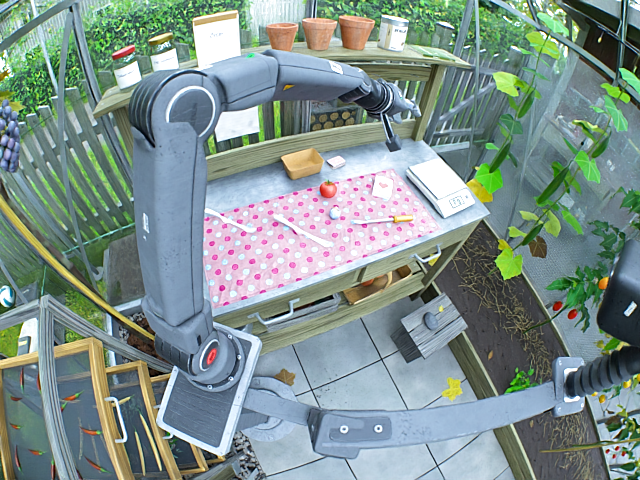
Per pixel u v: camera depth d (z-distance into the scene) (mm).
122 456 288
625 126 455
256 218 849
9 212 196
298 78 255
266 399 456
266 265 755
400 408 1258
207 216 842
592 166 680
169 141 173
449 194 918
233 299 688
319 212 878
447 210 903
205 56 513
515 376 1202
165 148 174
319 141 1013
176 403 406
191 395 420
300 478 1004
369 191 952
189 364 312
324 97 352
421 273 1515
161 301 254
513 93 934
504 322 1411
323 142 1025
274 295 707
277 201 894
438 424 157
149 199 201
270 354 1402
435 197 916
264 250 783
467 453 1068
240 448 1073
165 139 171
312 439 155
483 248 1732
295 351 1429
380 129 1082
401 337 1384
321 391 1303
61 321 324
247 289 708
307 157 1009
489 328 1388
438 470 1021
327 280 763
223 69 190
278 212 867
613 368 107
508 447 1002
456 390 1306
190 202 218
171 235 216
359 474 1030
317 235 826
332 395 1293
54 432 166
